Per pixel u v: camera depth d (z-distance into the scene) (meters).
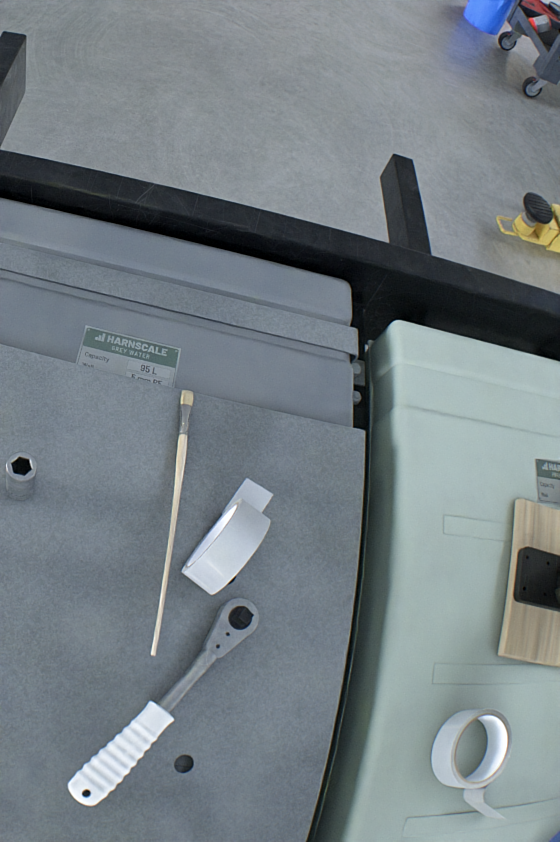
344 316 0.745
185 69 1.982
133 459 0.634
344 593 0.528
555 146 1.843
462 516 0.567
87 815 0.413
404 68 2.069
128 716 0.472
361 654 0.532
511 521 0.553
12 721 0.474
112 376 0.695
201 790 0.420
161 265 0.797
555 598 0.463
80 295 0.775
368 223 1.579
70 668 0.504
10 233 0.832
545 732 0.381
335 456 0.623
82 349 0.724
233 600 0.521
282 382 0.690
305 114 1.859
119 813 0.412
